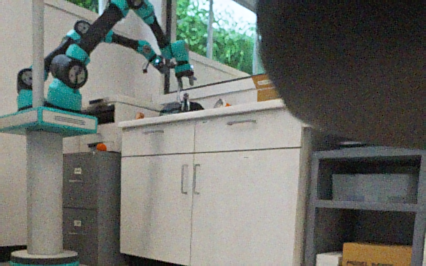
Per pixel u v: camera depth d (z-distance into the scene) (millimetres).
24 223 2743
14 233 2703
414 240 1519
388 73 141
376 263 1646
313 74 160
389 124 222
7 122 2082
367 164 1918
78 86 1961
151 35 3102
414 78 143
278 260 1842
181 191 2167
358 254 1690
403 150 1525
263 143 1858
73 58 1917
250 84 2525
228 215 2016
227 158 1999
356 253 1695
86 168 2635
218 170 2041
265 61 195
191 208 2179
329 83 163
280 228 1825
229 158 1991
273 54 177
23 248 2750
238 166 1958
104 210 2607
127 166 2513
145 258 2564
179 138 2206
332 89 168
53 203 2106
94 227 2615
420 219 1502
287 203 1795
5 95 2573
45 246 2108
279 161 1809
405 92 158
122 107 2645
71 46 1925
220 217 2050
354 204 1659
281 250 1829
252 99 2536
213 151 2057
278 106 1768
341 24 127
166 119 2227
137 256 2615
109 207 2631
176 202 2250
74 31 2370
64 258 2104
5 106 2580
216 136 2036
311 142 1799
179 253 2258
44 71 2243
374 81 151
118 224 2694
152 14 2109
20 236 2733
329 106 193
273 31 164
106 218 2624
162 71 2720
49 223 2104
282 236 1821
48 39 2728
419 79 143
